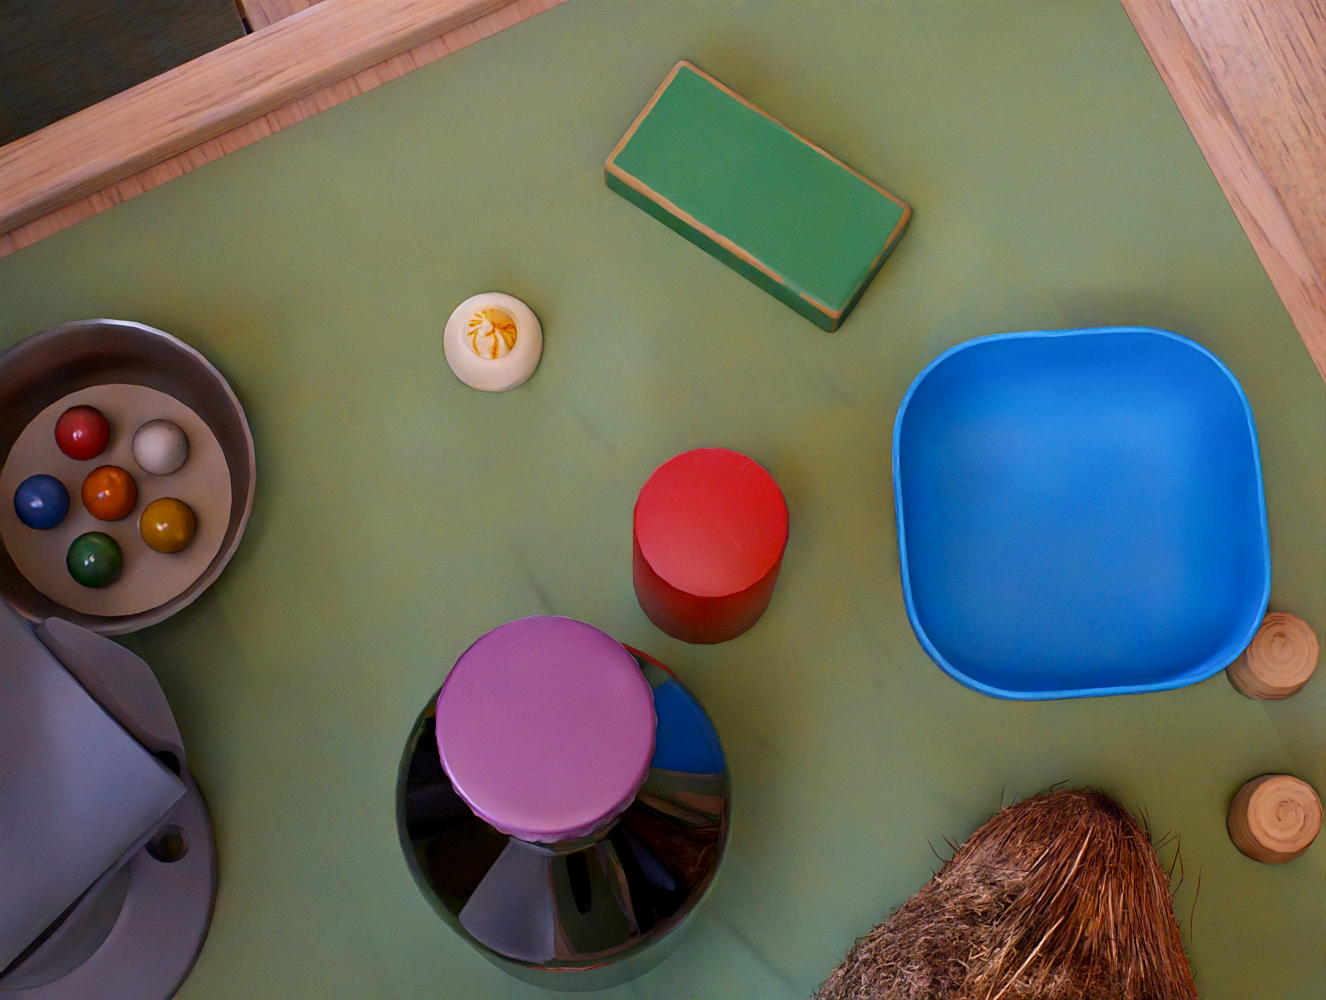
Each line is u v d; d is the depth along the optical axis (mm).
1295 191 1422
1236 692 806
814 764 801
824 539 813
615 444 818
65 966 749
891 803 799
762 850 796
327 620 807
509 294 826
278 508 813
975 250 831
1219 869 797
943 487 809
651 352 823
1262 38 1438
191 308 824
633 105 838
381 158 833
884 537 814
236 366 821
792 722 803
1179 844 760
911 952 707
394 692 803
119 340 791
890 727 803
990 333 826
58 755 663
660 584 735
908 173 835
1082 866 725
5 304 823
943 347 825
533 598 809
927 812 799
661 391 821
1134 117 840
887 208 812
